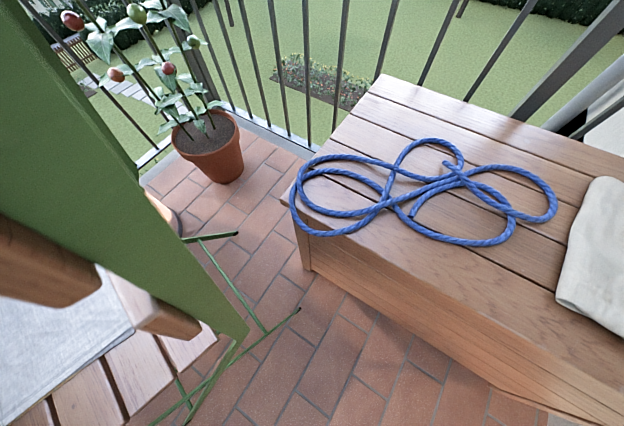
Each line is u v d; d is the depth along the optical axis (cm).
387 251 30.9
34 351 29.7
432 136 40.6
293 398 63.2
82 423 26.7
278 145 106.8
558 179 36.2
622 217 31.0
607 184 33.3
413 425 60.5
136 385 28.4
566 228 32.3
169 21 50.2
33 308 32.1
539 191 35.4
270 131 100.3
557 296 27.2
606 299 26.5
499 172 36.9
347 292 76.2
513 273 29.5
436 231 32.4
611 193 32.6
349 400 63.0
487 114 43.1
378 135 40.8
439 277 29.3
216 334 31.5
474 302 27.9
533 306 27.6
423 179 35.2
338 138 40.5
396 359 67.3
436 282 29.0
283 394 63.7
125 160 41.4
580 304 25.9
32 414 27.1
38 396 27.6
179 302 11.8
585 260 28.2
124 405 28.2
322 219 33.2
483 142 39.9
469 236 31.8
